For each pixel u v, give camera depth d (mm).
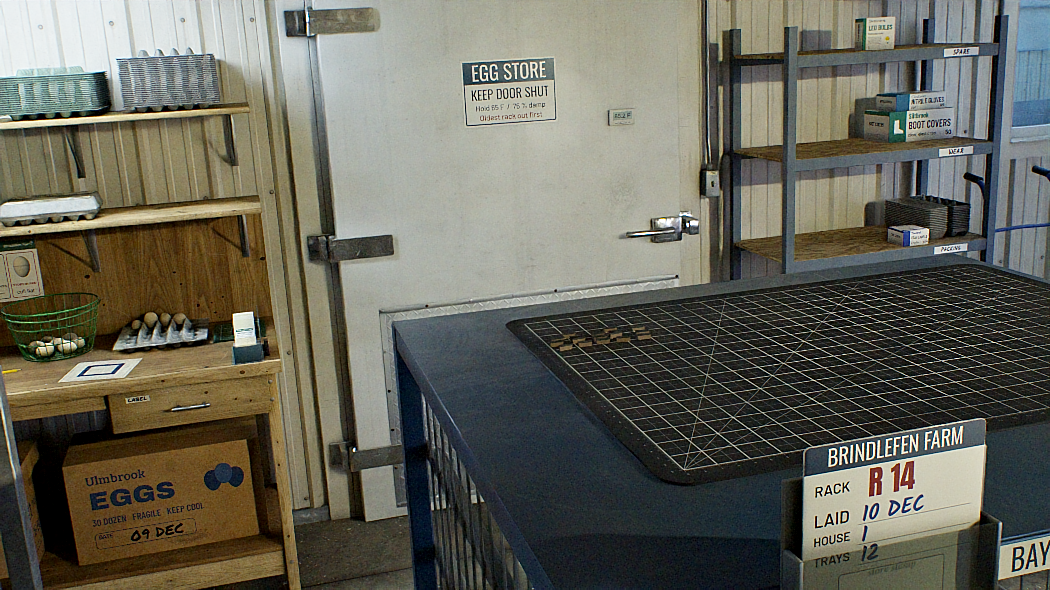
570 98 3827
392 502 4001
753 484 688
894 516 560
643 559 598
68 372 3238
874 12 4234
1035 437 740
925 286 1157
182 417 3230
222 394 3248
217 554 3409
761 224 4315
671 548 609
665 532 629
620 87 3870
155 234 3627
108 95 3436
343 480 4028
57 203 3284
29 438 3698
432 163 3740
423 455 1160
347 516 4067
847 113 4307
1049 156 4636
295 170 3709
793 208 3774
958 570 581
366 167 3678
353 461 3941
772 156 3854
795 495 547
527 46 3738
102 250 3590
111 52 3486
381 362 3859
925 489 561
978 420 560
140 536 3415
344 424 3977
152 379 3160
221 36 3566
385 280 3792
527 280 3944
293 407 3941
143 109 3254
